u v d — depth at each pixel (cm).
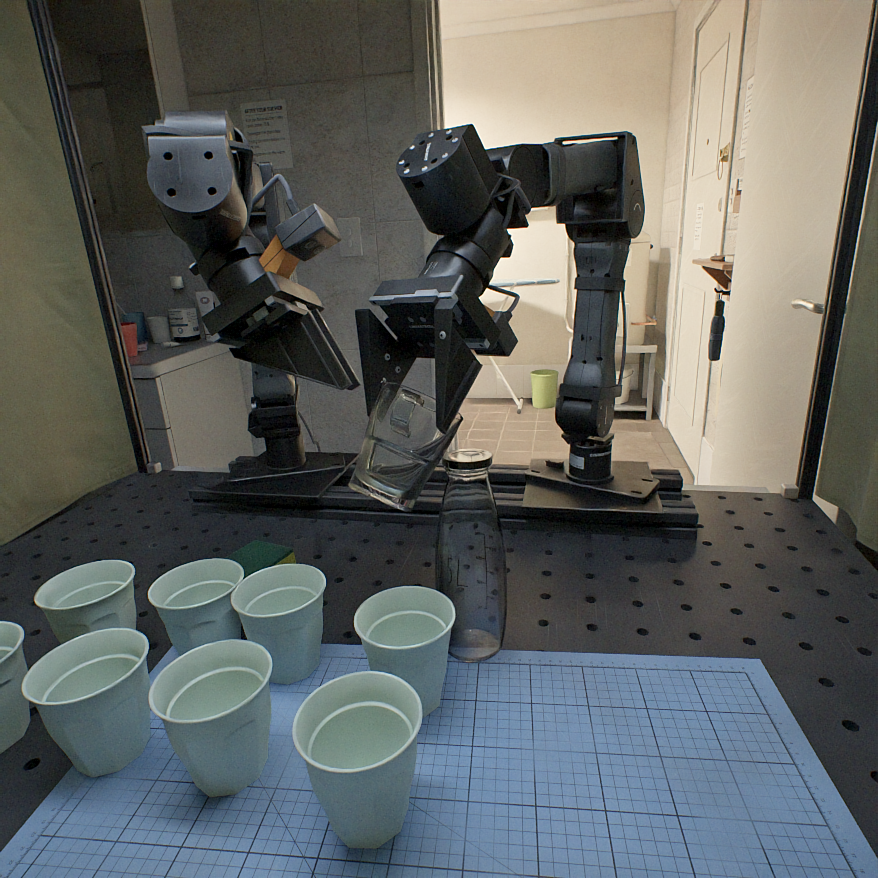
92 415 104.6
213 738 41.3
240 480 92.1
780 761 45.0
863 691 51.5
